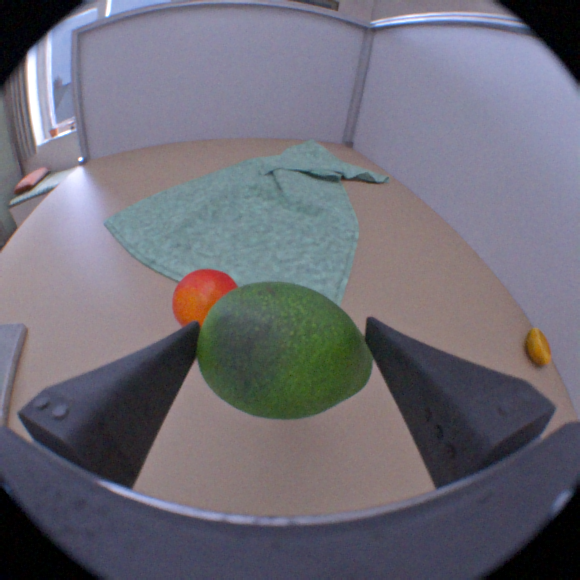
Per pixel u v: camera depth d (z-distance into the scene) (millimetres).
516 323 322
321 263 350
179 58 527
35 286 245
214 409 198
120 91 534
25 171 1073
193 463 159
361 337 110
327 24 527
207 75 614
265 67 644
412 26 380
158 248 330
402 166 672
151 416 55
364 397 223
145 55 467
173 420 183
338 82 736
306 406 84
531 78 171
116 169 574
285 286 95
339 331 91
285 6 436
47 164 1176
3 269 247
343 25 533
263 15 469
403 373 64
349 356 92
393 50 509
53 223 362
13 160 866
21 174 1018
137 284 285
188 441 172
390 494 152
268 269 328
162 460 154
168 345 74
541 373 245
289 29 532
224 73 626
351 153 856
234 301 86
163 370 67
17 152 900
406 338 74
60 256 298
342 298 314
